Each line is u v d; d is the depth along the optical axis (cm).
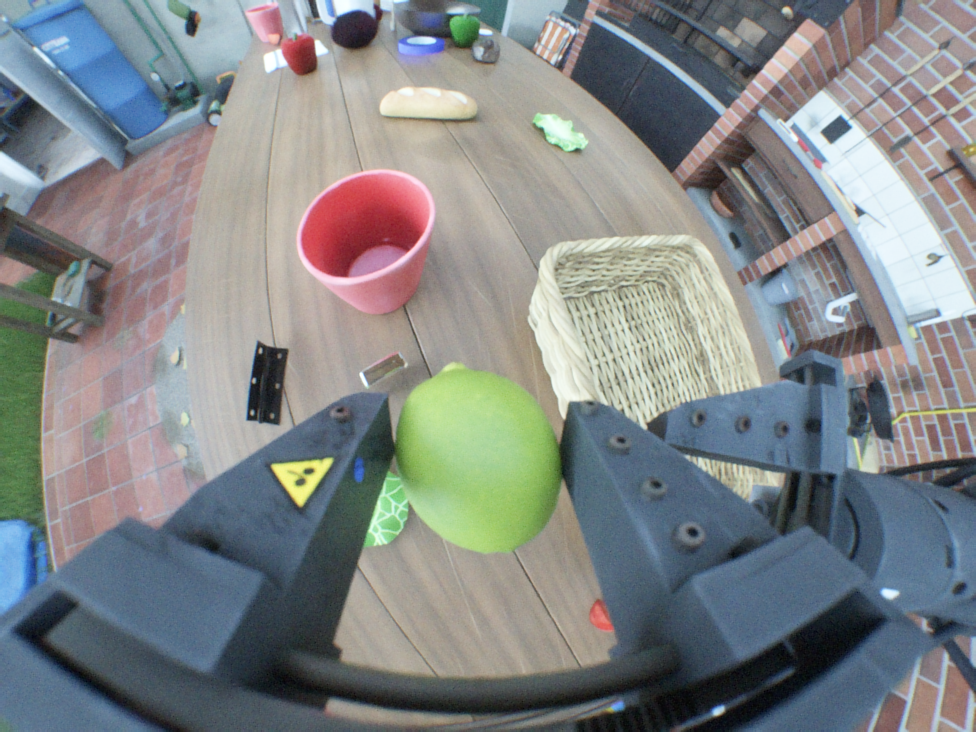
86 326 66.1
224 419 20.2
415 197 20.5
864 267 67.3
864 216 75.5
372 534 19.6
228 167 27.5
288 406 22.3
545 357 26.0
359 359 24.6
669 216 38.3
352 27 36.1
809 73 56.3
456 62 44.2
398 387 24.6
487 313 27.8
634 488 5.3
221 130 29.4
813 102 72.8
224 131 29.4
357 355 24.7
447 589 20.2
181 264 88.7
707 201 161.1
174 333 80.7
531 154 35.9
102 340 67.9
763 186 132.5
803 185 82.0
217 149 28.1
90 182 83.0
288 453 5.6
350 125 35.4
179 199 96.5
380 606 18.4
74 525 42.7
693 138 124.5
